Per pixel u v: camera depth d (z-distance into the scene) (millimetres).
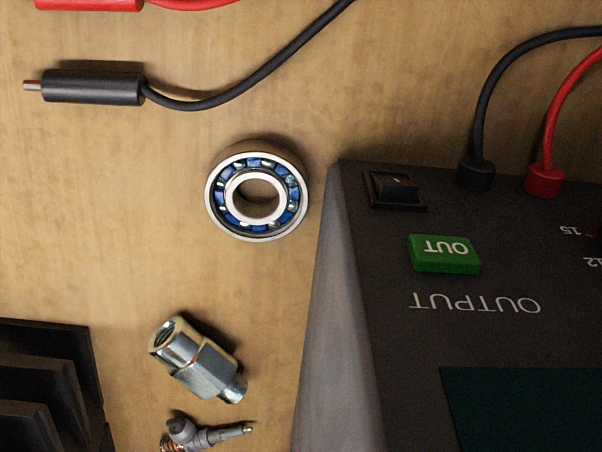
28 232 195
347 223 139
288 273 206
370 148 179
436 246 126
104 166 181
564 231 145
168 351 199
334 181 162
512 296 116
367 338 102
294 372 235
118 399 245
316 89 168
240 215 179
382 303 111
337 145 178
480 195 160
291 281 208
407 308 110
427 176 168
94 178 183
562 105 171
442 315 109
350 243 131
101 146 177
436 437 82
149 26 156
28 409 174
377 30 158
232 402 219
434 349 100
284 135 176
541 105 171
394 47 161
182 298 212
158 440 263
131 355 229
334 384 121
